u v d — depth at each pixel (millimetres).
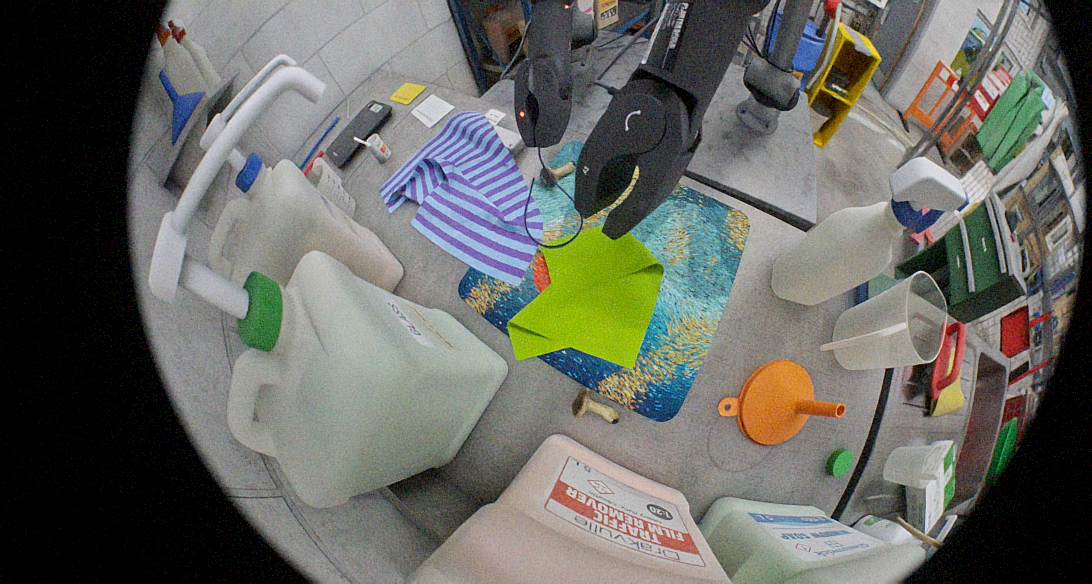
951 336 188
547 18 328
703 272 350
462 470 206
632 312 321
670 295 336
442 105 565
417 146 499
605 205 270
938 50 1187
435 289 342
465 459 216
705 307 325
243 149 324
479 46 1172
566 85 378
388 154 483
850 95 1326
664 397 268
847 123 1861
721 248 368
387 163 479
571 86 402
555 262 353
